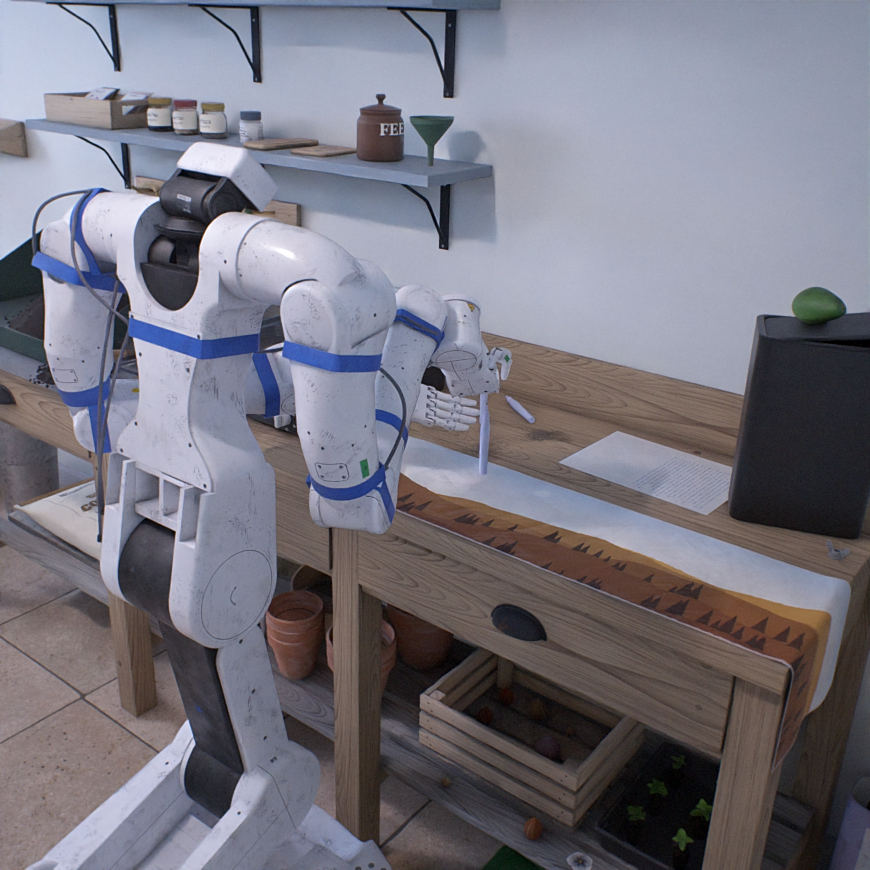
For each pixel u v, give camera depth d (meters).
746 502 1.566
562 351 2.010
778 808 1.857
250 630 1.325
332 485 1.153
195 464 1.211
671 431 1.891
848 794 1.903
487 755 1.854
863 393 1.439
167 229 1.209
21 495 3.142
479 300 2.116
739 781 1.337
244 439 1.260
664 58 1.711
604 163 1.840
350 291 1.059
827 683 1.419
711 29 1.647
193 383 1.193
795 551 1.497
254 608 1.320
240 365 1.238
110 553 1.314
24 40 2.885
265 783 1.444
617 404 1.949
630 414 1.937
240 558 1.272
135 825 1.478
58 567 2.602
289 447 1.815
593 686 1.447
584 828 1.798
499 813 1.827
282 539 1.818
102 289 1.338
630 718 1.878
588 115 1.832
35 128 2.595
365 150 1.981
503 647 1.540
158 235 1.234
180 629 1.264
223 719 1.405
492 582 1.514
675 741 2.129
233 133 2.422
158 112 2.382
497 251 2.049
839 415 1.463
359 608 1.745
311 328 1.065
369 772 1.918
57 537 2.751
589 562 1.448
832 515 1.528
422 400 1.641
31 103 2.956
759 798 1.325
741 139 1.669
